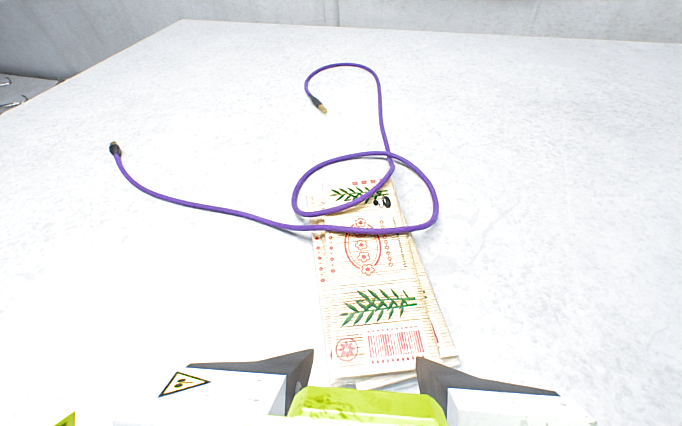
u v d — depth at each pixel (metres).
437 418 0.068
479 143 0.364
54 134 0.441
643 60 0.470
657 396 0.190
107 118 0.461
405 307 0.215
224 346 0.227
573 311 0.227
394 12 0.738
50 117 0.475
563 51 0.508
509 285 0.244
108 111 0.475
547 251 0.262
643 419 0.183
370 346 0.199
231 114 0.445
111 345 0.233
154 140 0.414
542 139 0.361
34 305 0.260
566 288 0.239
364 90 0.466
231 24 0.709
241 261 0.276
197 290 0.260
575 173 0.321
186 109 0.463
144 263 0.282
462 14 0.698
